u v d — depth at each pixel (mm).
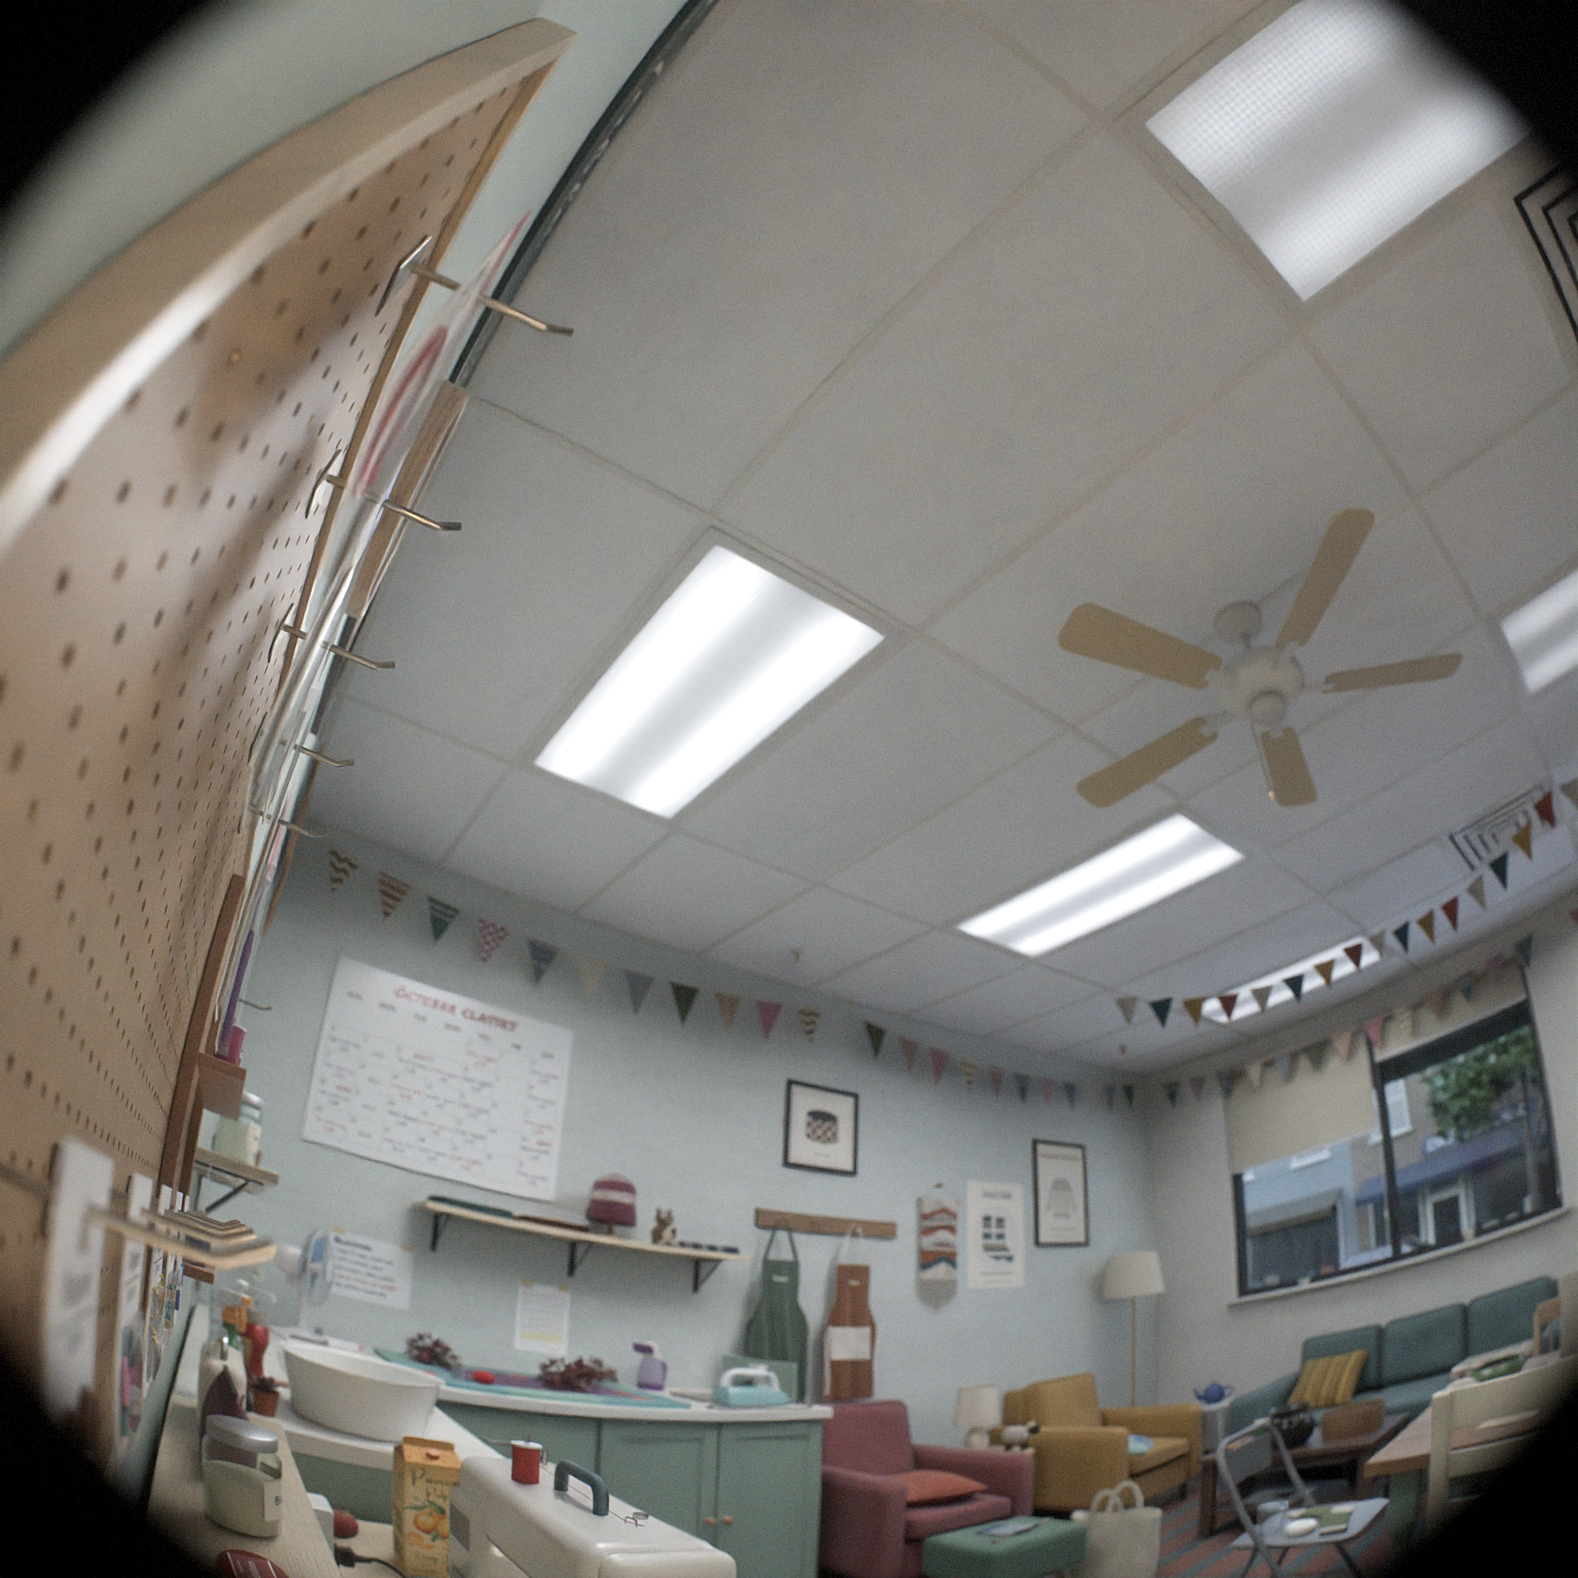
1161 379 1567
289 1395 1190
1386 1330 3182
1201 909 3488
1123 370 1563
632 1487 2025
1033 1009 4463
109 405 95
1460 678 2196
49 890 161
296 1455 913
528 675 2425
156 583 181
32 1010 160
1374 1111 4085
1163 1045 5051
